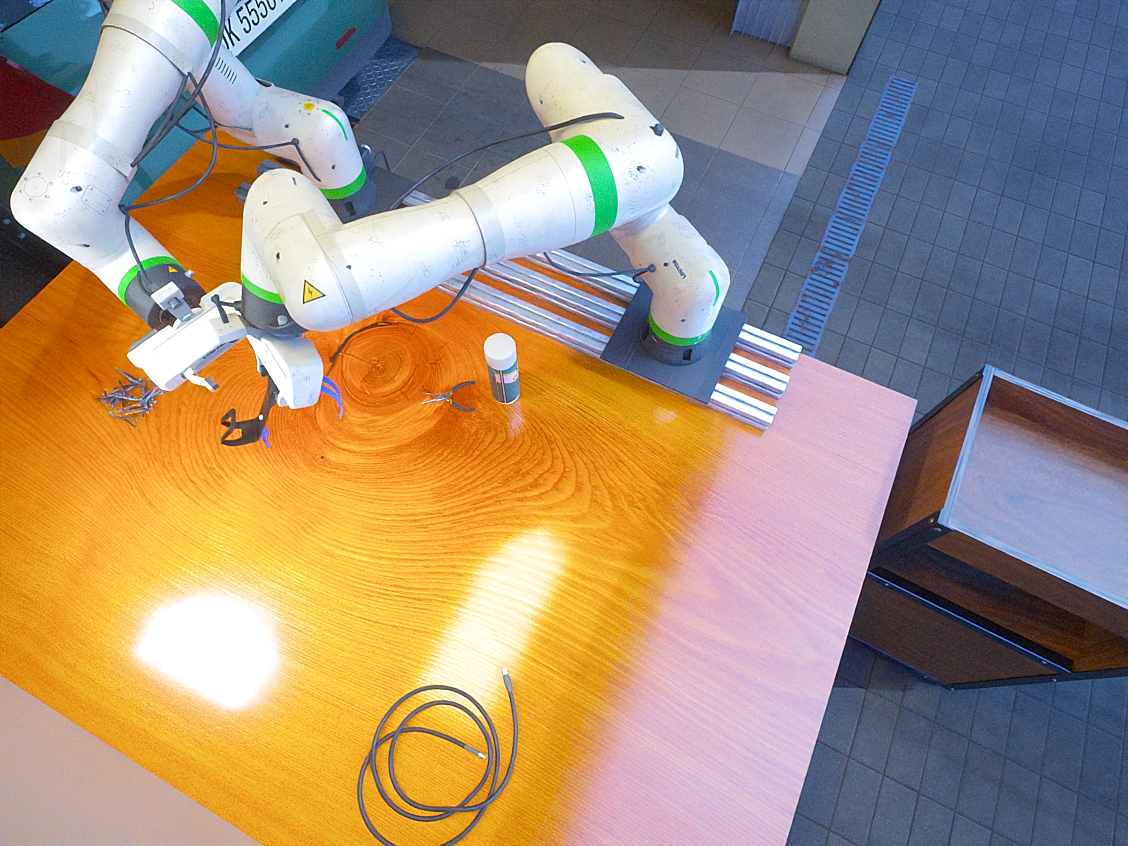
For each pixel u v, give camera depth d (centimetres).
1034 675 148.2
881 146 285.6
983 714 188.5
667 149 80.9
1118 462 129.6
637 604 120.1
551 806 106.2
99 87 89.2
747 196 272.8
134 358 98.2
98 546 123.9
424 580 121.6
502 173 76.3
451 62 307.0
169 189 162.3
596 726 111.3
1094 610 114.3
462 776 107.9
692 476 131.0
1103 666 131.8
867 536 126.0
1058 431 132.2
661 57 309.8
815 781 180.8
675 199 271.8
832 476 131.3
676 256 117.9
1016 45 315.3
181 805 101.6
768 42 314.8
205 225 157.6
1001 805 178.8
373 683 113.9
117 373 139.9
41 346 142.6
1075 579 111.2
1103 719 188.3
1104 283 254.9
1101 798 179.9
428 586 121.2
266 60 216.9
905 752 184.1
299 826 104.8
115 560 122.8
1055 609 143.6
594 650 116.6
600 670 115.2
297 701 112.6
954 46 314.7
